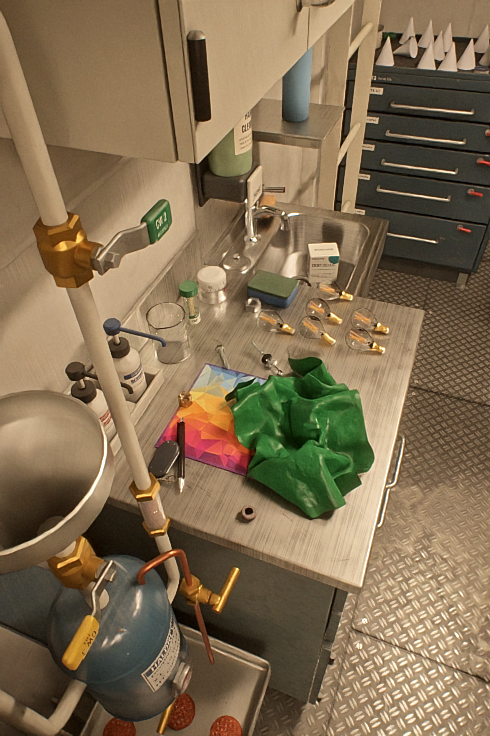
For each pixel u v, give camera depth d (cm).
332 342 98.6
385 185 228.3
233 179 104.7
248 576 82.7
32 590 69.1
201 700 97.7
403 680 138.1
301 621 88.1
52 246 33.8
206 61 32.1
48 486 43.0
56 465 42.6
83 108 36.8
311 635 91.2
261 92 44.6
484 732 129.7
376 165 223.6
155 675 59.1
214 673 100.7
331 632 90.8
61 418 41.8
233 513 75.8
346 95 210.1
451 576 156.5
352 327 102.7
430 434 192.8
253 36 40.2
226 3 34.7
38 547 32.1
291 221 143.6
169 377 95.1
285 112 116.0
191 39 30.9
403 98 201.8
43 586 69.4
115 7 31.1
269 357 95.7
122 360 83.7
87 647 42.5
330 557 70.8
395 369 94.5
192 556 85.8
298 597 81.0
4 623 66.4
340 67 129.6
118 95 35.1
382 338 100.3
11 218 63.4
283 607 86.6
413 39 205.7
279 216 126.0
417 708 133.7
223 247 127.3
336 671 140.1
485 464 183.1
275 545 72.2
